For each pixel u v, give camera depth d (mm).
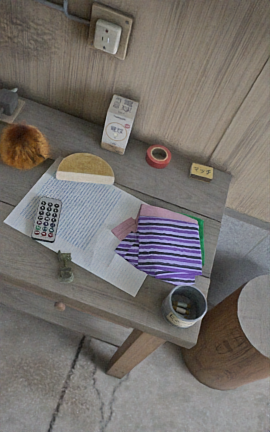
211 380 1432
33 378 1404
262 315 1141
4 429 1317
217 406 1470
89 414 1382
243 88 777
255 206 1054
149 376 1476
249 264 1298
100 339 1332
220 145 915
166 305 754
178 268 815
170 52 761
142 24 731
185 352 1510
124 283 796
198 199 925
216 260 1340
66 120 964
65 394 1398
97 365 1462
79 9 744
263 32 678
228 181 966
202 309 758
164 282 814
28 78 924
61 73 882
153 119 912
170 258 814
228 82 776
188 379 1496
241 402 1492
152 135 955
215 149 929
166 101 859
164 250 817
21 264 778
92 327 1344
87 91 903
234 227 1157
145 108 893
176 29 720
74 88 907
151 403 1434
